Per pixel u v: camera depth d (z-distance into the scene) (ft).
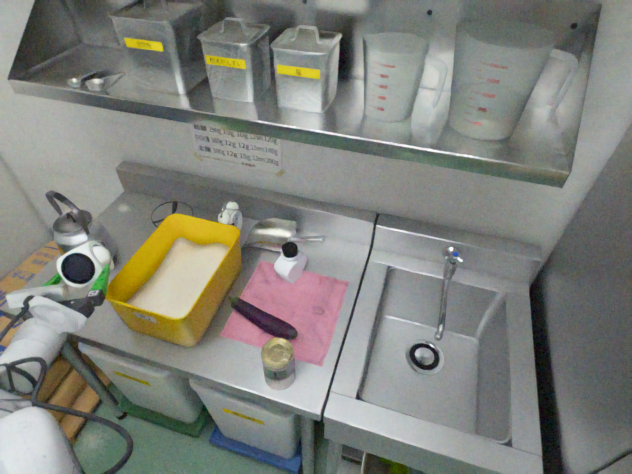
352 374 3.170
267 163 4.071
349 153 3.696
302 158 3.900
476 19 2.669
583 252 3.016
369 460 4.695
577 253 3.114
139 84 3.038
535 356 3.481
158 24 2.652
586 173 3.148
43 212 6.080
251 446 4.851
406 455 3.013
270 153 3.972
